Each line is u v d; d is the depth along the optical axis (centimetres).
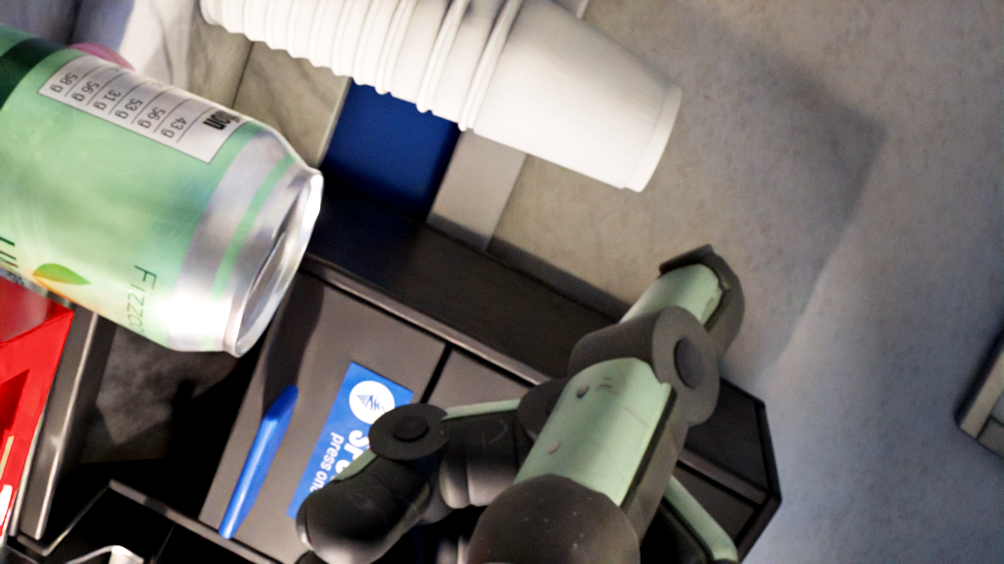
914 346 50.8
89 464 61.0
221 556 63.3
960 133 44.2
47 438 51.3
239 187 25.6
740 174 51.9
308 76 58.1
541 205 57.9
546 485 12.1
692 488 46.9
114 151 25.9
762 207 52.1
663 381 12.9
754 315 55.0
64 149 26.1
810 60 47.1
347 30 44.8
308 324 51.6
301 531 16.5
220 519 58.9
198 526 59.8
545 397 16.3
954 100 43.6
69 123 26.2
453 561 17.7
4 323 36.4
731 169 52.1
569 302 55.7
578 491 11.9
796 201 51.0
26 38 28.1
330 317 51.0
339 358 51.7
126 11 40.8
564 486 12.0
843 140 48.2
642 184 44.0
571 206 57.2
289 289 51.2
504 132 45.3
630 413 12.6
